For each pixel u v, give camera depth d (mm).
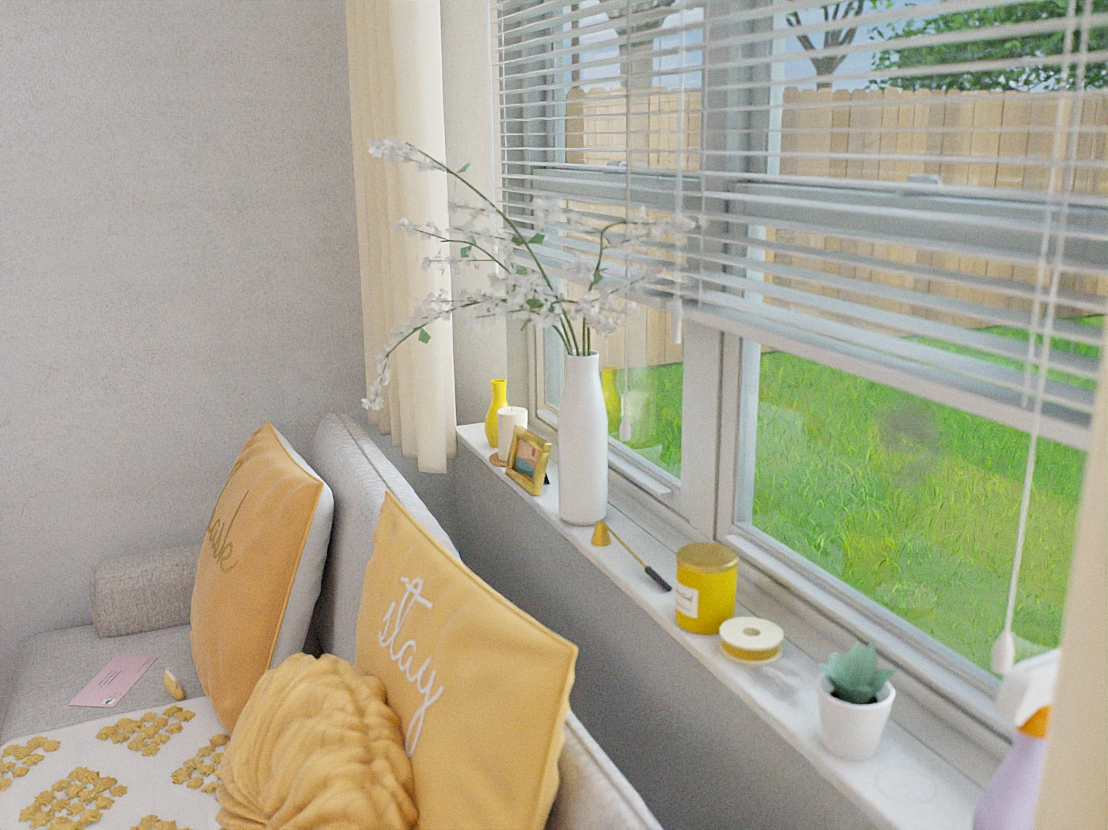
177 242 2235
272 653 1792
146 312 2249
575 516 1611
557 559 2003
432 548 1320
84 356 2222
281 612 1785
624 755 1801
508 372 2152
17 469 2229
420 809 1166
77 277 2173
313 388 2449
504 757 1036
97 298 2200
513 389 2168
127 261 2204
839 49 981
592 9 1508
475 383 2383
